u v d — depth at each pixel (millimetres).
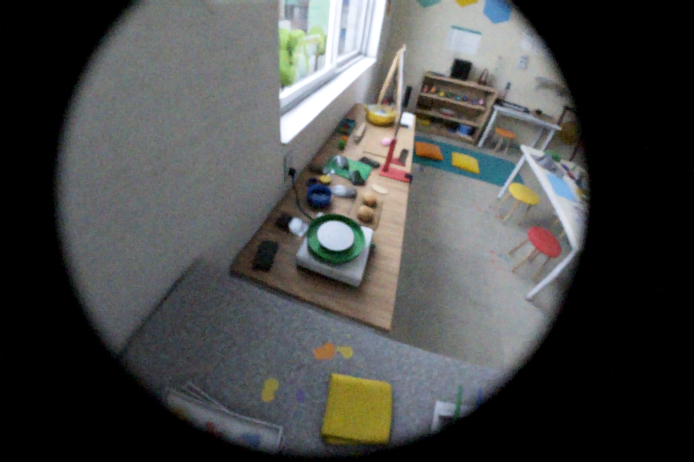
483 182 2516
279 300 510
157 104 369
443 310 1380
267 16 571
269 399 365
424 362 426
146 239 420
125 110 318
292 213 966
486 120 3279
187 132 451
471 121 3151
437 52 3010
